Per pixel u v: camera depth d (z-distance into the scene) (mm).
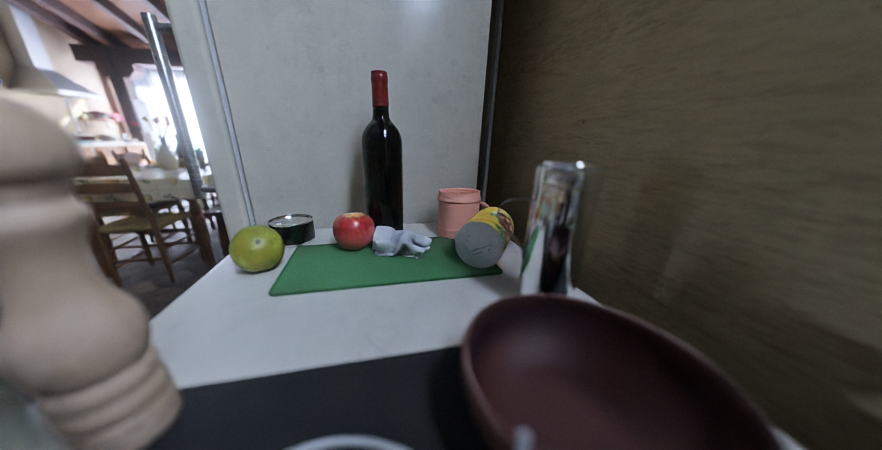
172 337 265
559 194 249
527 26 612
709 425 155
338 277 376
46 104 3522
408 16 517
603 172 242
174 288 1882
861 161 208
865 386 213
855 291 215
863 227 209
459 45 553
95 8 3336
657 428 171
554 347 231
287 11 477
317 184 591
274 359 240
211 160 533
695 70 309
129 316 155
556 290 280
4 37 3144
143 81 4298
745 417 141
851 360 219
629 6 380
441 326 285
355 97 547
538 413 183
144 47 4163
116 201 1682
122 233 2171
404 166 617
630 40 381
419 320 294
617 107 406
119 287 1876
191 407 193
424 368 228
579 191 241
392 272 392
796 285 245
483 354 210
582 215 251
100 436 151
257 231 372
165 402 176
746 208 274
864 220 209
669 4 331
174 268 2163
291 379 216
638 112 376
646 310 382
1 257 117
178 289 1870
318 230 573
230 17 464
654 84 353
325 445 167
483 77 585
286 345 257
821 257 230
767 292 263
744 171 274
